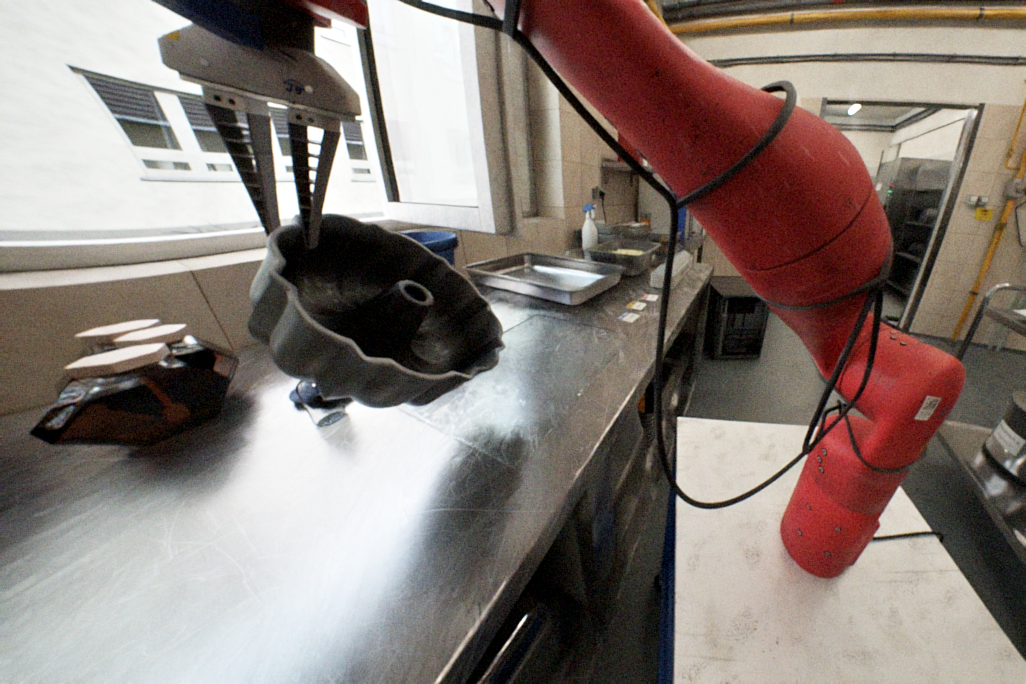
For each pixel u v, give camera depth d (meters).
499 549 0.242
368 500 0.266
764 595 0.294
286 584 0.191
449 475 0.306
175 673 0.149
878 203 0.133
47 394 0.357
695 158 0.110
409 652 0.169
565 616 0.594
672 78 0.089
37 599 0.177
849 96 2.185
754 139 0.101
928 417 0.206
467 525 0.258
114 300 0.386
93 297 0.372
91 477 0.247
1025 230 2.016
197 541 0.207
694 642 0.255
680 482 0.429
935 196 3.410
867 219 0.126
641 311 0.797
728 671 0.234
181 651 0.156
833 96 2.224
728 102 0.096
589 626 0.580
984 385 1.829
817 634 0.259
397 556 0.224
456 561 0.228
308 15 0.181
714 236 0.152
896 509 0.386
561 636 0.559
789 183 0.110
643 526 0.805
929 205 3.465
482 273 0.868
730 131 0.099
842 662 0.237
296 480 0.272
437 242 0.589
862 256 0.133
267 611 0.175
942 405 0.204
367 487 0.279
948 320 2.428
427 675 0.160
